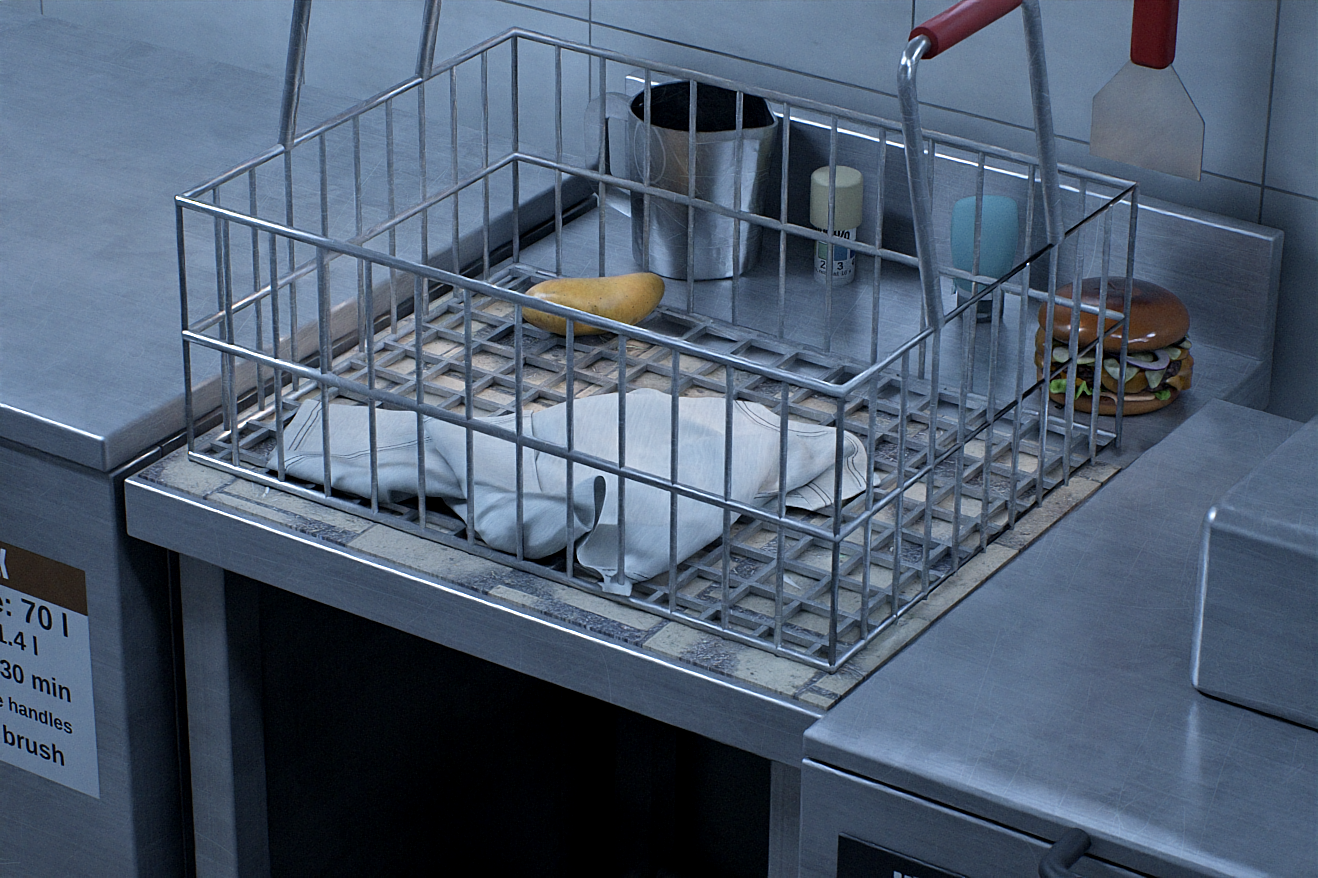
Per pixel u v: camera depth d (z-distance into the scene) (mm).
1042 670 2369
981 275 2700
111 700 2726
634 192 2933
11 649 2766
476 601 2485
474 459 2596
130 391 2685
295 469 2606
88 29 3322
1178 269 2825
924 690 2346
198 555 2617
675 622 2453
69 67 3241
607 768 3409
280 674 2876
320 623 2904
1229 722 2315
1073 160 2888
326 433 2565
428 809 3109
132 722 2732
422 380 2499
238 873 2772
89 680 2730
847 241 2750
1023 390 2769
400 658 3013
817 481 2610
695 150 2801
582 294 2793
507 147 3092
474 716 3132
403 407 2514
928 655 2384
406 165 3056
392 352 2793
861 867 2311
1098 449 2685
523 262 2962
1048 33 2857
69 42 3294
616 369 2787
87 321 2787
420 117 2776
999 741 2293
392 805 3060
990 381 2483
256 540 2578
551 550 2499
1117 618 2429
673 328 2857
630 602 2466
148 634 2721
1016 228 2847
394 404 2517
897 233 2956
